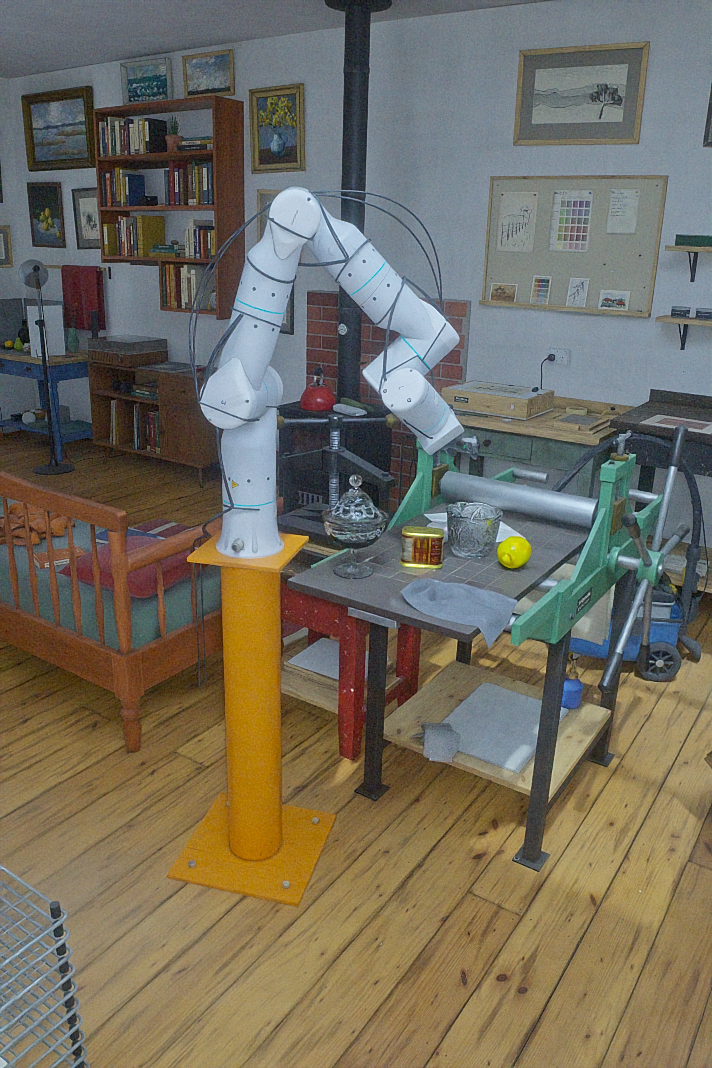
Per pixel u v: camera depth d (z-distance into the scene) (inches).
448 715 99.71
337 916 79.33
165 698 116.52
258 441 71.26
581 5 148.48
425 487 92.39
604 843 90.19
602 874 85.59
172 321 227.49
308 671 110.61
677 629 122.19
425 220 177.64
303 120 186.63
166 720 111.30
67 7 163.84
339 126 183.00
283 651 131.50
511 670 127.29
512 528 86.75
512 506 88.93
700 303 151.36
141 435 223.36
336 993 70.86
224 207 197.65
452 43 163.79
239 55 192.43
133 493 209.13
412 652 111.89
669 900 82.16
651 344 158.34
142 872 84.03
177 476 225.18
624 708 117.40
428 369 70.17
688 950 76.05
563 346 168.24
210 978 71.92
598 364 165.19
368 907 80.55
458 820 93.95
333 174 187.11
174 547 101.52
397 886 83.38
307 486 180.50
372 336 190.19
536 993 71.30
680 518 164.15
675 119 145.14
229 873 83.67
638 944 76.71
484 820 93.54
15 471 225.58
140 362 218.57
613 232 155.96
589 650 125.31
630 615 80.68
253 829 84.15
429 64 167.65
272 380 71.39
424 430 70.21
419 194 176.81
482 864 86.72
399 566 75.61
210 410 67.77
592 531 80.04
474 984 72.13
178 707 114.38
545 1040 66.86
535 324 170.29
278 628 78.58
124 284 234.26
